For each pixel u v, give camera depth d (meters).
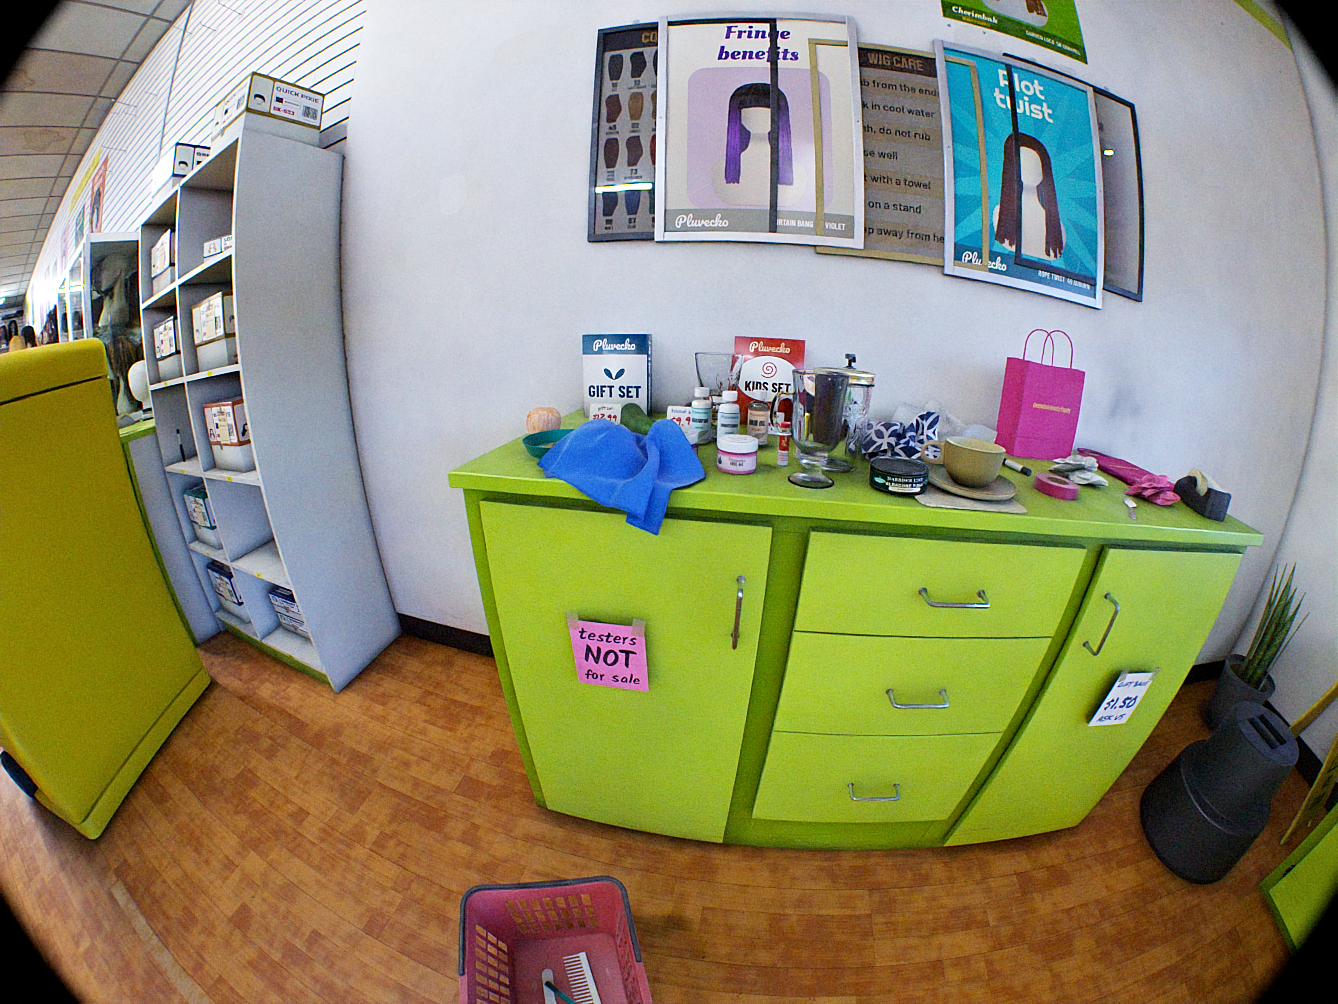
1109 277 0.735
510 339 1.105
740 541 0.587
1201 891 0.335
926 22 0.625
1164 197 0.599
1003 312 0.850
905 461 0.593
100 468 0.684
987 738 0.628
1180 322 0.703
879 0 0.628
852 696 0.641
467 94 0.883
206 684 1.052
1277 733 0.359
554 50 0.813
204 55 0.838
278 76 0.888
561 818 0.932
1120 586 0.491
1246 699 0.649
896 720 0.644
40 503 0.452
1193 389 0.744
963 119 0.702
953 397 0.945
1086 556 0.511
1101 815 0.702
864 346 0.954
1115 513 0.490
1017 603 0.538
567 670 0.728
